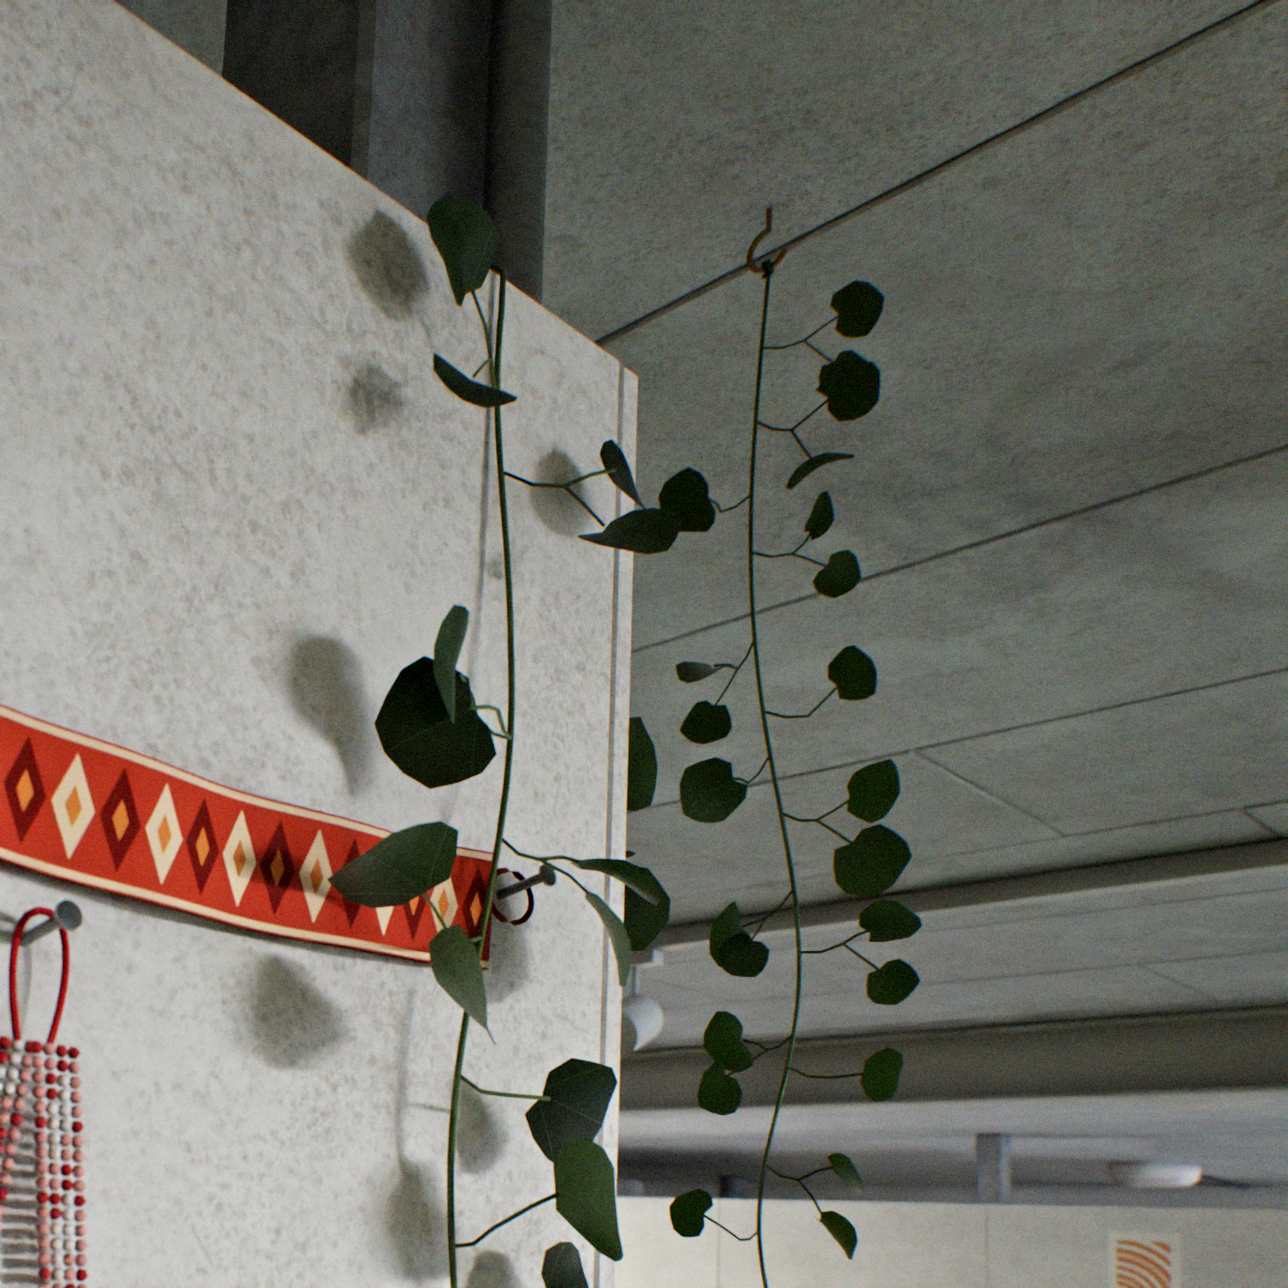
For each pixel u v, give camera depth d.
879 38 0.677
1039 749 1.544
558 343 0.496
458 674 0.414
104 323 0.373
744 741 1.574
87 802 0.352
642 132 0.742
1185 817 1.729
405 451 0.443
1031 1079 3.111
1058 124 0.720
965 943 2.418
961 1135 5.357
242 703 0.395
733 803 0.785
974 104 0.711
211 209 0.399
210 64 0.717
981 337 0.884
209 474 0.392
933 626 1.273
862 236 0.806
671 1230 6.141
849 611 1.255
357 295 0.434
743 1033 3.443
